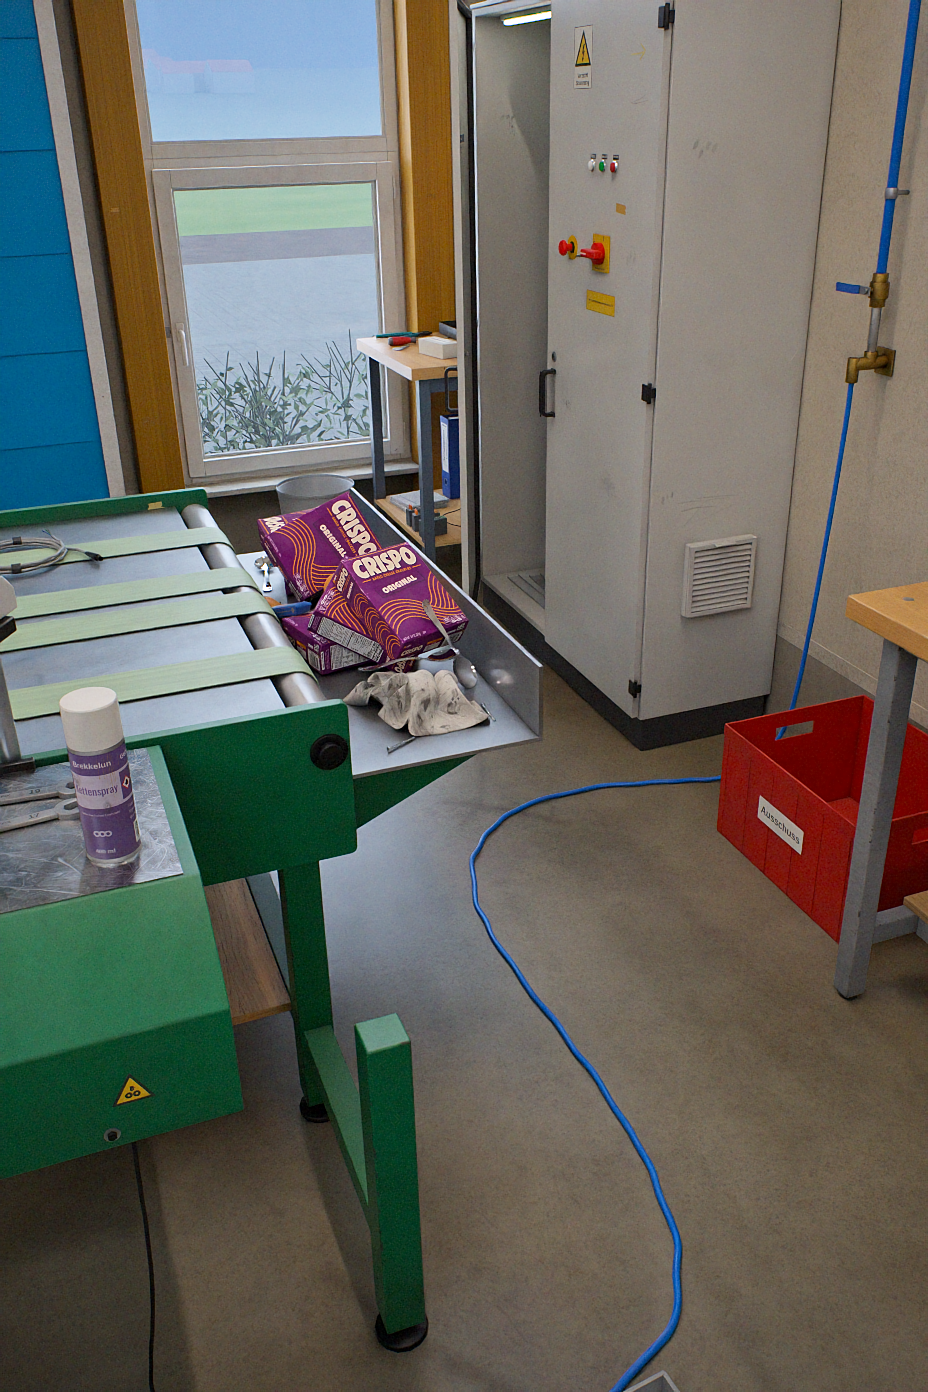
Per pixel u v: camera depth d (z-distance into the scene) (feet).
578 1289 5.950
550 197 10.474
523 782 10.458
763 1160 6.655
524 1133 6.866
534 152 12.216
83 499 12.966
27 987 4.281
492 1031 7.633
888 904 8.314
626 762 10.741
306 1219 6.361
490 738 6.598
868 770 7.141
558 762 10.766
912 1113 6.943
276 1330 5.782
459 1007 7.844
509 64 11.778
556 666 12.432
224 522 15.725
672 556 10.167
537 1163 6.668
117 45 12.715
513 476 13.619
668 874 9.158
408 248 14.920
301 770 5.913
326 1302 5.913
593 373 10.286
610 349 9.921
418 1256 5.470
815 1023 7.639
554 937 8.488
